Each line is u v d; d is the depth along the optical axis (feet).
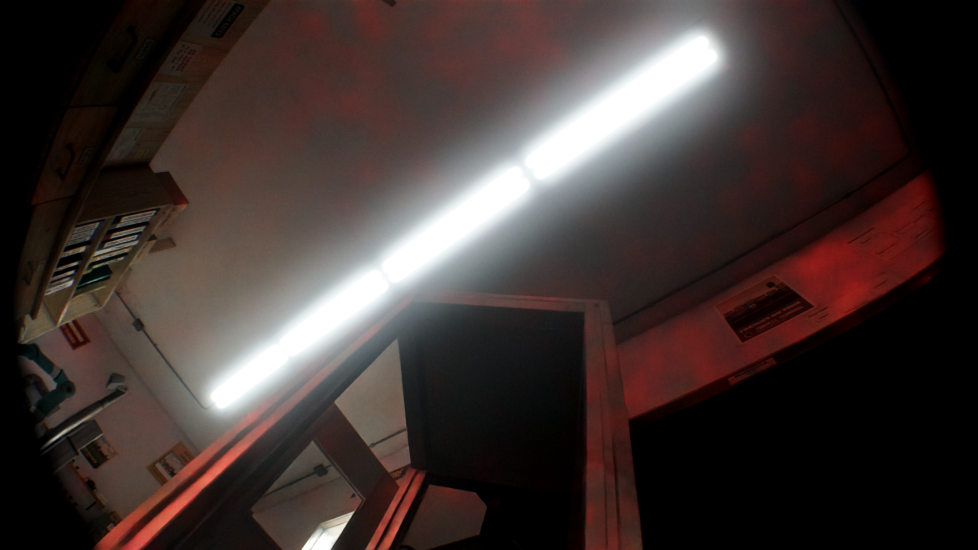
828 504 2.439
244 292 10.983
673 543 2.826
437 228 8.738
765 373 2.276
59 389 5.486
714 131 7.181
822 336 2.183
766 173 7.180
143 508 0.904
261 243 10.318
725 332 6.799
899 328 1.997
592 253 8.446
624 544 0.837
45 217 3.167
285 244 10.149
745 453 2.466
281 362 11.251
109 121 2.897
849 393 2.184
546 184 7.962
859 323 2.057
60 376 5.514
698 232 7.822
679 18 6.708
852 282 5.614
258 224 10.153
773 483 2.486
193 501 0.951
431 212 8.576
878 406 2.159
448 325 2.486
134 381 13.320
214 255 10.835
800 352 2.203
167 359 12.796
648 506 2.765
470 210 8.597
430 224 8.849
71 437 5.274
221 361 12.113
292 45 8.461
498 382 2.533
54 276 6.007
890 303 1.991
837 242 6.727
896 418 2.147
